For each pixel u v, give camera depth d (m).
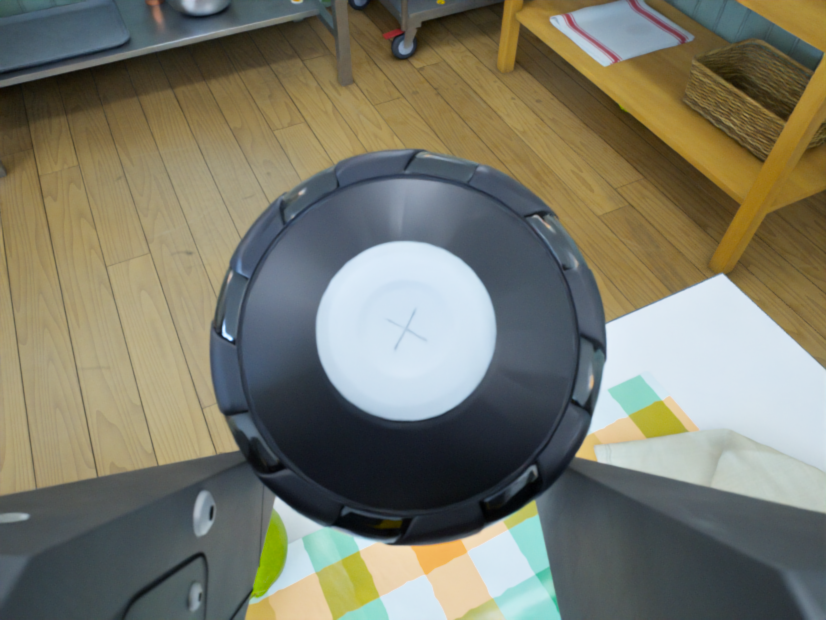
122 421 1.390
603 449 0.535
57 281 1.643
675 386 0.586
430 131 2.048
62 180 1.893
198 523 0.085
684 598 0.064
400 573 0.481
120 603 0.064
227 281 0.104
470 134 2.039
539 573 0.481
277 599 0.469
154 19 2.097
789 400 0.577
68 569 0.054
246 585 0.114
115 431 1.374
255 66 2.288
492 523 0.099
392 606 0.466
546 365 0.099
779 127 1.518
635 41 1.963
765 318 0.636
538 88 2.204
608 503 0.089
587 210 1.817
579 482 0.104
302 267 0.100
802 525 0.065
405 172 0.105
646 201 1.841
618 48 1.936
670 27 2.014
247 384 0.101
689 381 0.590
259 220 0.105
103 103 2.141
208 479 0.091
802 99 1.280
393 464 0.096
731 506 0.075
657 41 1.962
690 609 0.063
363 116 2.099
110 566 0.061
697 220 1.792
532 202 0.104
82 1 2.122
